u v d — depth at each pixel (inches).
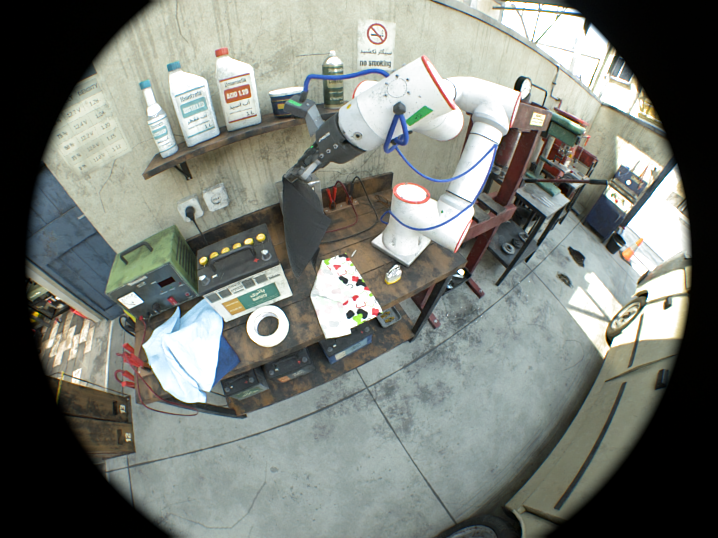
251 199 32.53
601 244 86.16
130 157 17.64
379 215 38.15
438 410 45.75
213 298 21.52
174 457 32.48
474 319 61.51
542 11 60.72
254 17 14.51
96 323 52.07
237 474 33.45
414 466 37.15
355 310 26.87
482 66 31.05
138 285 19.80
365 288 28.87
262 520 26.91
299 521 27.87
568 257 78.34
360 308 27.05
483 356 54.04
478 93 18.38
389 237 30.95
